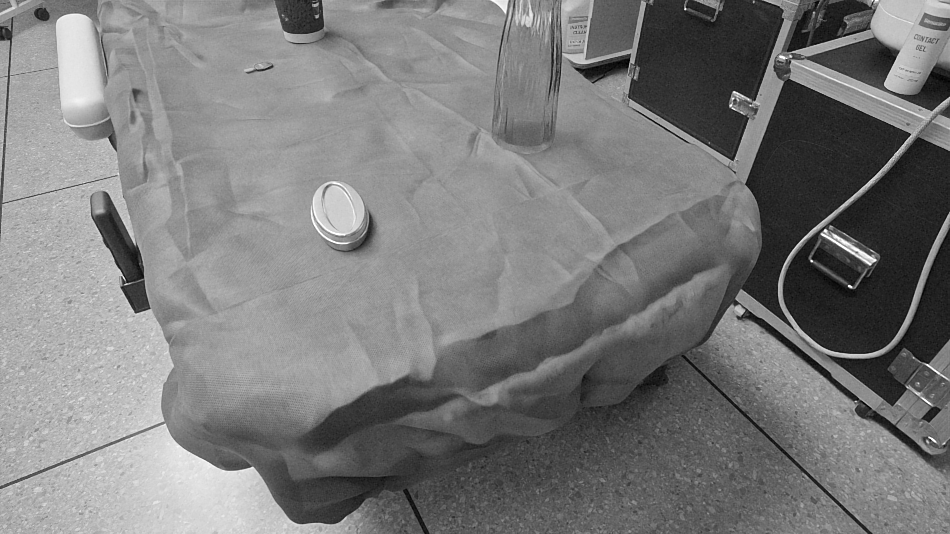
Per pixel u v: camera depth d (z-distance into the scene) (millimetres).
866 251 1036
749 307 1319
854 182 1015
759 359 1281
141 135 725
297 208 632
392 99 823
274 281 545
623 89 2274
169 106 793
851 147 999
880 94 943
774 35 1511
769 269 1237
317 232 602
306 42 970
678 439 1132
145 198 644
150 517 1010
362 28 1016
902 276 996
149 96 812
